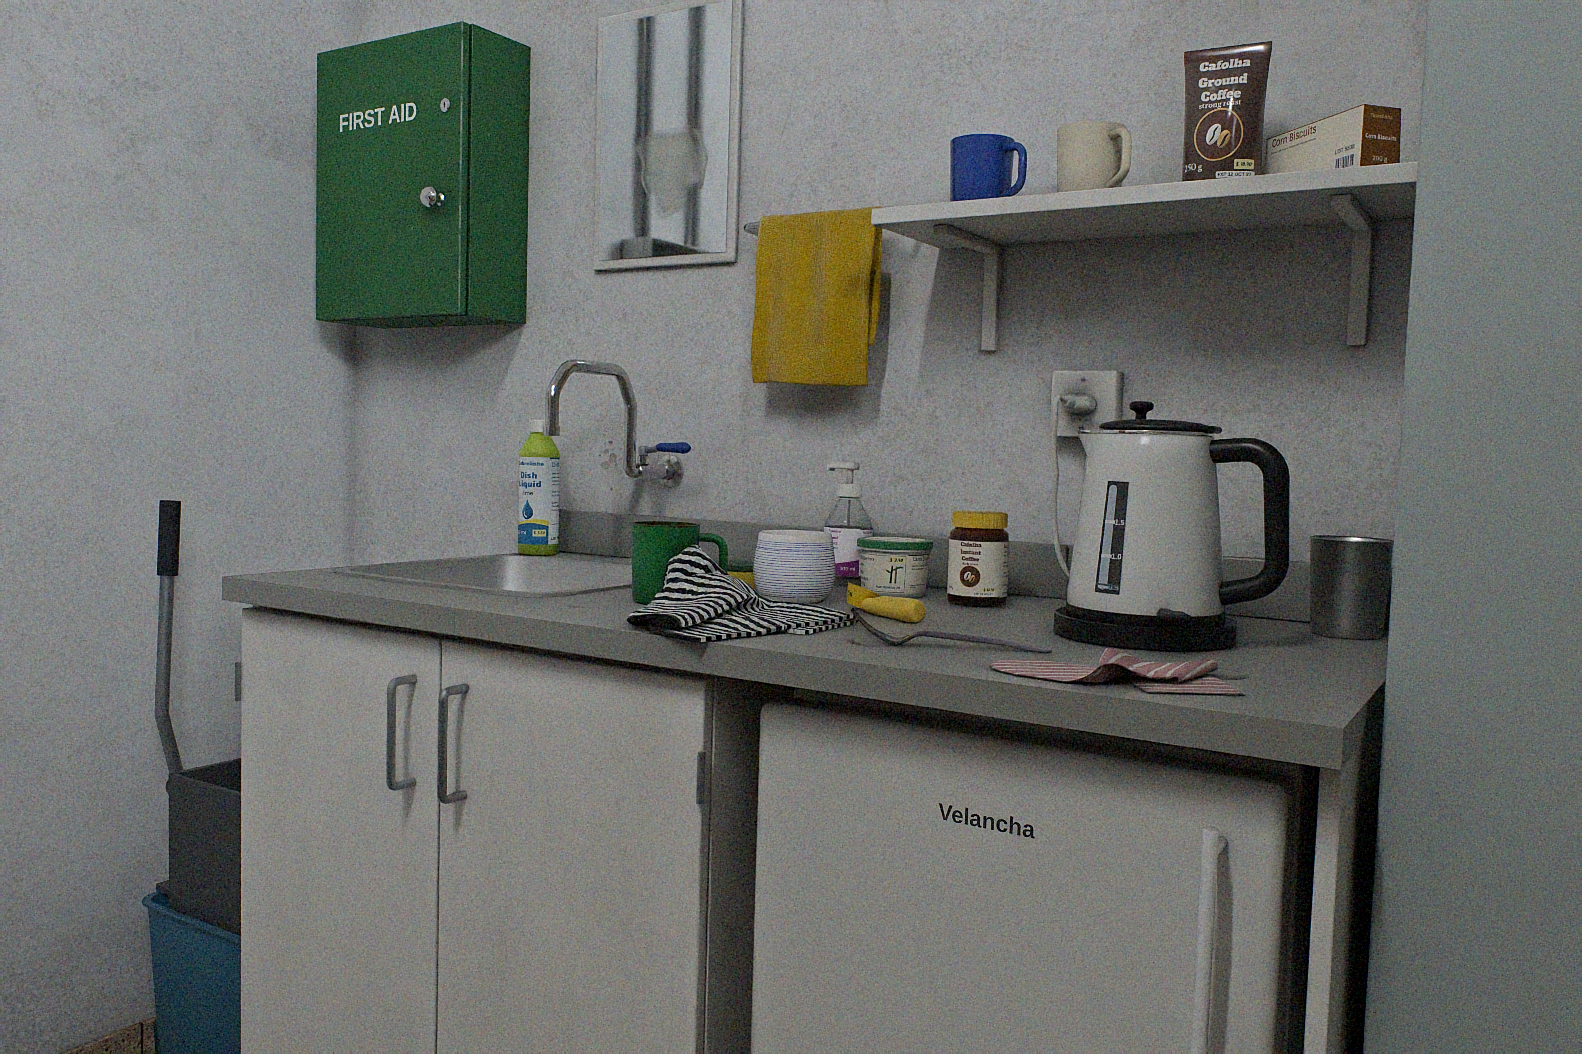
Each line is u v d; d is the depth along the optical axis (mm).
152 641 2029
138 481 1994
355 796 1474
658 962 1236
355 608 1426
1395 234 1389
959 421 1681
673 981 1226
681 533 1400
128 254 1958
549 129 2054
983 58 1642
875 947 1122
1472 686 930
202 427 2081
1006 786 1048
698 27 1869
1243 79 1367
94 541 1939
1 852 1850
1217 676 1058
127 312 1962
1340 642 1280
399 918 1440
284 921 1557
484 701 1352
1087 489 1255
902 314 1720
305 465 2256
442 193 1981
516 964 1342
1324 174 1241
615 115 1960
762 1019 1191
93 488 1933
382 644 1438
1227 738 910
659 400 1953
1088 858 1012
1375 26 1391
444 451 2216
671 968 1227
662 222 1919
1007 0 1621
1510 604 915
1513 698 916
